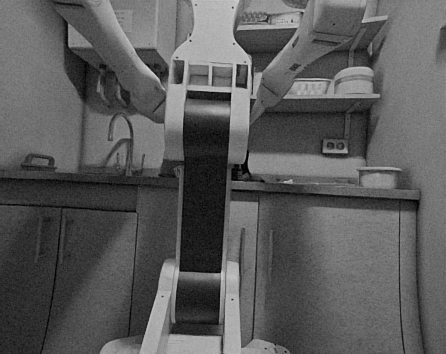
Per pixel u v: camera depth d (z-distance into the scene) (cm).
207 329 98.7
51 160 136.5
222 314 69.0
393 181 94.6
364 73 123.1
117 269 104.8
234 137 64.9
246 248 97.8
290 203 96.1
